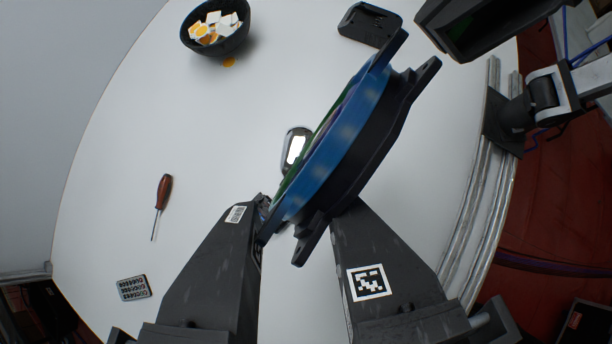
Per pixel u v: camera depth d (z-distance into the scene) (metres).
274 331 0.381
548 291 1.005
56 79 0.338
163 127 0.468
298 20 0.494
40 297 1.067
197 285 0.080
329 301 0.386
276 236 0.413
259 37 0.491
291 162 0.410
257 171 0.436
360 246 0.090
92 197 0.454
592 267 0.954
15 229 0.298
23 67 0.232
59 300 1.056
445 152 0.419
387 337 0.053
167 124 0.468
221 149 0.448
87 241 0.435
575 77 0.184
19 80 0.234
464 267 0.377
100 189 0.456
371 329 0.056
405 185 0.414
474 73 0.445
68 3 0.265
